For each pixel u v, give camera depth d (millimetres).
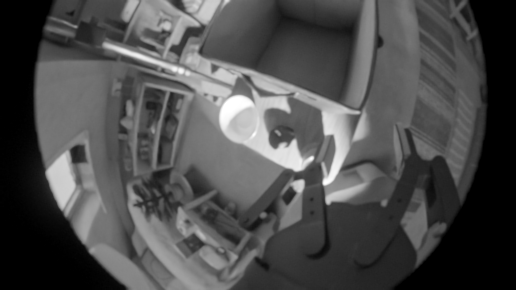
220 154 1113
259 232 63
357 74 189
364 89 135
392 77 683
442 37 394
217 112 1170
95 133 522
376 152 677
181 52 1323
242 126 481
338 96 323
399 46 659
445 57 394
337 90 329
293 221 809
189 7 819
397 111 645
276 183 93
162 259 434
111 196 647
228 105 475
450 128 332
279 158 428
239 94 509
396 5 653
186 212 678
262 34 395
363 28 191
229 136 451
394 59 680
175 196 849
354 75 206
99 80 521
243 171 1018
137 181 890
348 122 363
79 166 316
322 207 54
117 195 760
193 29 1233
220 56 282
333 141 114
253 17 328
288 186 89
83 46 364
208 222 1011
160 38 898
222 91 943
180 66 426
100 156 577
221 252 490
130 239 753
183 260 442
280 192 84
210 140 1168
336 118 379
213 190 1068
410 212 389
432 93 490
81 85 325
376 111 717
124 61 620
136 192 625
